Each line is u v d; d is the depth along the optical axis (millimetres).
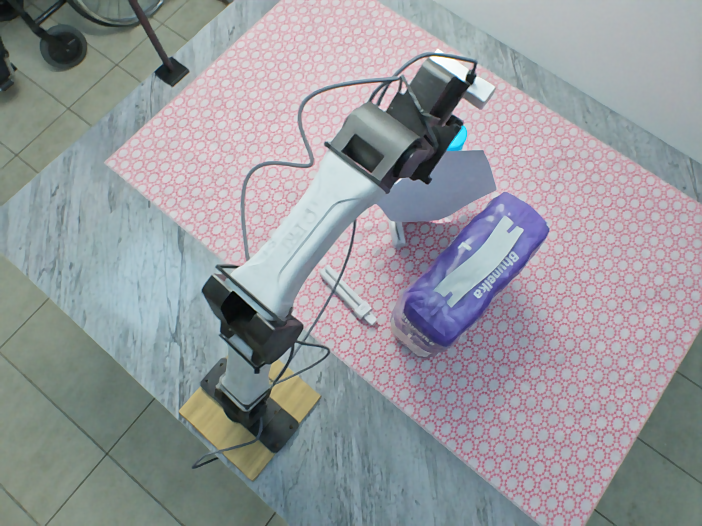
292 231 454
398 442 844
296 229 453
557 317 912
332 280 909
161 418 1639
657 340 897
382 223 972
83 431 1628
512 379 876
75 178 1007
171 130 1041
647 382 874
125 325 910
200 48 1110
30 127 1998
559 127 1041
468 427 851
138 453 1605
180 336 903
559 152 1021
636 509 1549
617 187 996
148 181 1003
